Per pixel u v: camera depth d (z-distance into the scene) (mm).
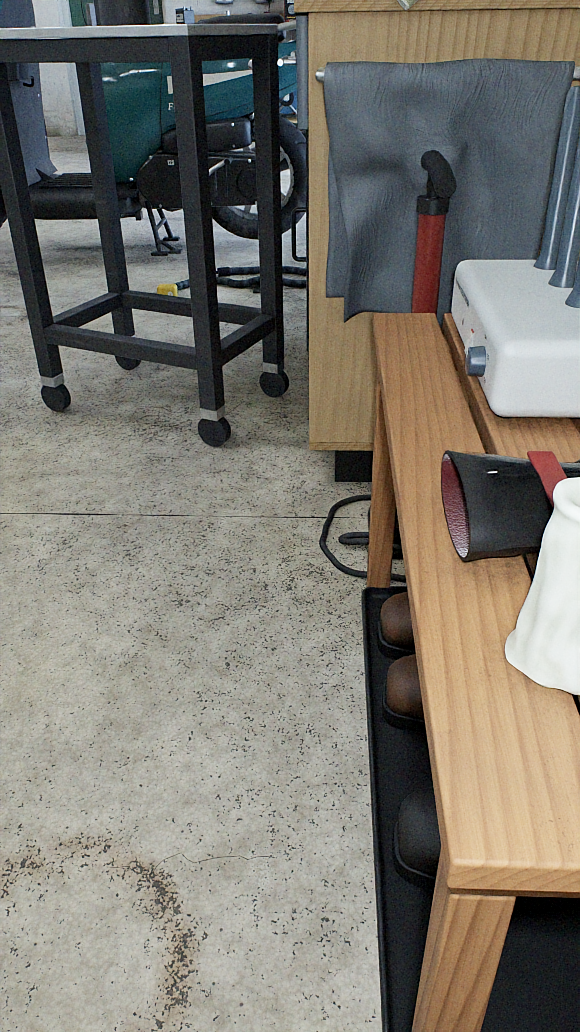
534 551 512
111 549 1309
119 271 1851
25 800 883
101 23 1387
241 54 1355
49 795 888
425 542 547
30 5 2792
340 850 823
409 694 921
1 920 763
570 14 1042
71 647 1102
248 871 804
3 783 903
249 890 787
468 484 515
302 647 1095
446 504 575
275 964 724
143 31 1232
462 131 1060
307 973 716
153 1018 685
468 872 340
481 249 1146
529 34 1057
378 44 1072
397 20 1056
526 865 337
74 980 714
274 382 1812
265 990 704
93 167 1728
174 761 927
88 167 5026
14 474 1536
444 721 406
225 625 1138
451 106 1029
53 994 703
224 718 984
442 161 953
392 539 1119
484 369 724
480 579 510
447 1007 450
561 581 393
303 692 1021
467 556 502
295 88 2694
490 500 507
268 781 901
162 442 1646
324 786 893
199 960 728
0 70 1410
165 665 1068
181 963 726
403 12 1050
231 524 1369
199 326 1475
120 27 1246
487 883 344
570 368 666
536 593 414
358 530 1347
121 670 1061
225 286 2639
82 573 1252
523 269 857
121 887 791
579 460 584
